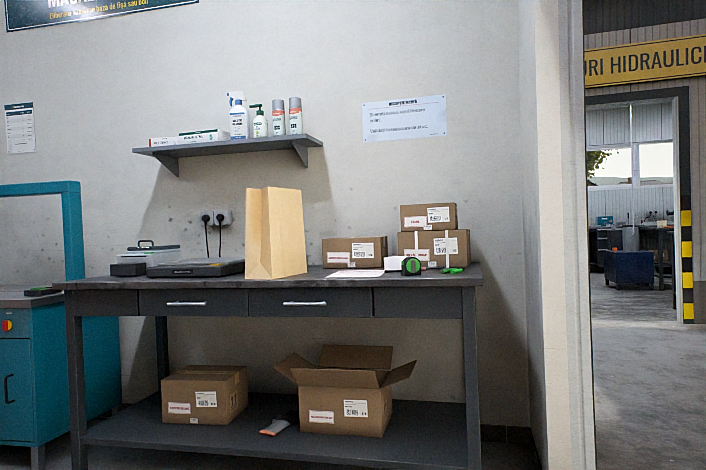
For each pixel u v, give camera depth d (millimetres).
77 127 2886
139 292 2026
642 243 9529
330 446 1929
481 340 2353
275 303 1878
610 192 9637
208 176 2687
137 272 2250
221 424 2184
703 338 4177
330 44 2492
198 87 2684
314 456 1864
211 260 2221
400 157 2422
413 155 2406
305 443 1965
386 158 2439
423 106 2383
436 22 2359
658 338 4222
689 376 3219
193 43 2683
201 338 2729
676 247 4843
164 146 2453
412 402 2366
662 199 9422
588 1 4867
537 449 2057
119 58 2801
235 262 2156
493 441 2348
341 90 2486
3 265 3050
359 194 2480
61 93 2905
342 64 2480
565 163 1682
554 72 1682
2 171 3029
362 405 2002
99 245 2875
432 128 2376
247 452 1934
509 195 2301
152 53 2747
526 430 2310
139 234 2807
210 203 2689
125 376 2859
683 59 4634
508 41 2281
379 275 1845
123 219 2830
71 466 2294
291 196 2016
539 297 1791
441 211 2094
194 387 2205
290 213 2000
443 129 2363
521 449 2271
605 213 9671
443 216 2092
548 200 1699
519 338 2310
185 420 2218
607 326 4741
